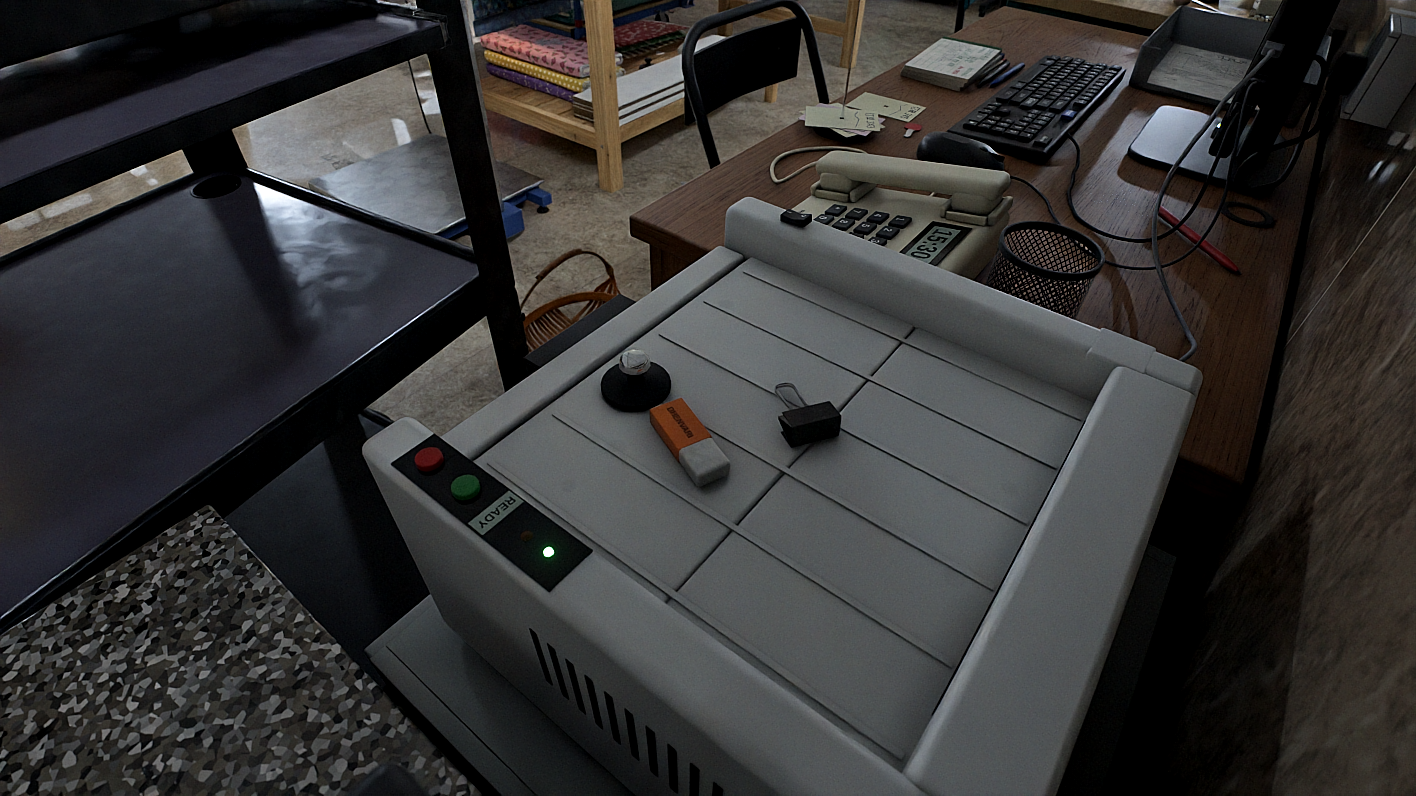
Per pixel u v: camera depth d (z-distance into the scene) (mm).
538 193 2231
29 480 585
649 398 440
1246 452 526
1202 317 654
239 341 726
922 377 470
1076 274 525
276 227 895
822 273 538
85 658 339
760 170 858
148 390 669
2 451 608
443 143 2455
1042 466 413
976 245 638
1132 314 655
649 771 360
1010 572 325
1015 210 798
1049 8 1497
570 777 435
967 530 379
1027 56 1215
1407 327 382
